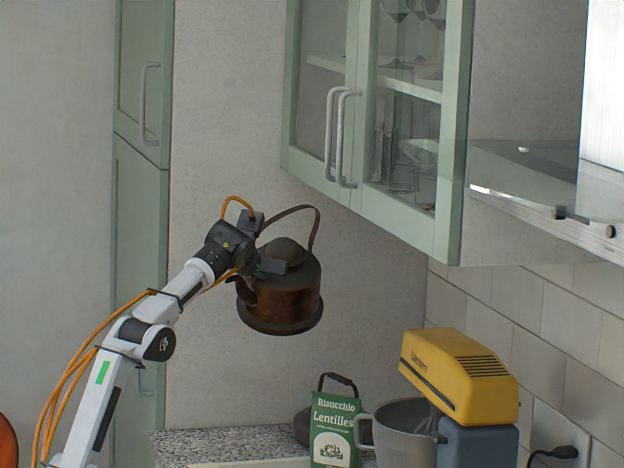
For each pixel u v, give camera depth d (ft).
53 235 11.320
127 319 7.603
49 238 11.315
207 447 9.436
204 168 9.472
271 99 9.514
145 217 10.046
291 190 9.682
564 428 8.090
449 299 9.716
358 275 9.950
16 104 11.027
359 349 10.064
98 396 7.299
